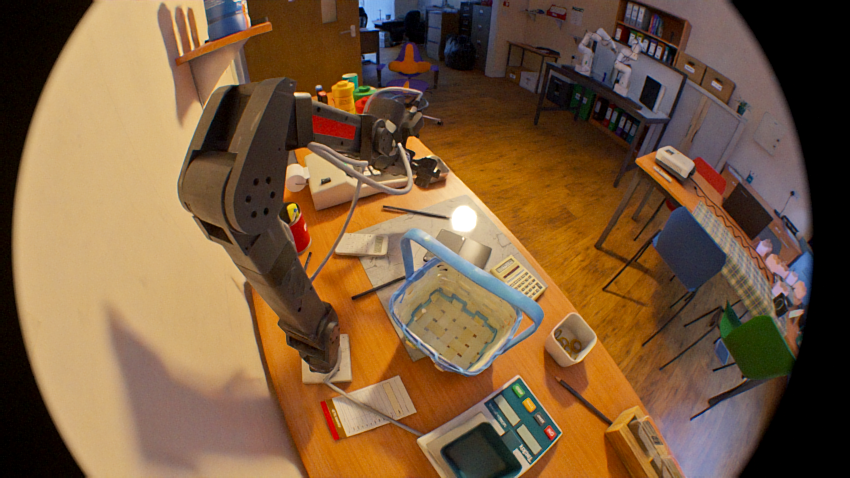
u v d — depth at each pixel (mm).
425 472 346
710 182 1219
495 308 468
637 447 285
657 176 1049
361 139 344
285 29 1603
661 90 1550
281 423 405
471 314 516
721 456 559
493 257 629
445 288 529
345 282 585
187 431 159
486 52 3959
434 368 471
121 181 175
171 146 321
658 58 1737
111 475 52
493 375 459
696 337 1150
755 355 476
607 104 2897
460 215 713
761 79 789
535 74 3690
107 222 145
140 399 120
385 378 457
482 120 2810
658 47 1657
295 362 465
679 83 1525
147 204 230
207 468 151
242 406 303
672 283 1459
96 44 96
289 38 1679
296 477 316
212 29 336
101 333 106
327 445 369
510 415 372
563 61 3280
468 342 499
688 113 1654
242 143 156
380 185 290
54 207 76
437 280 514
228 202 156
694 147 1746
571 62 3160
